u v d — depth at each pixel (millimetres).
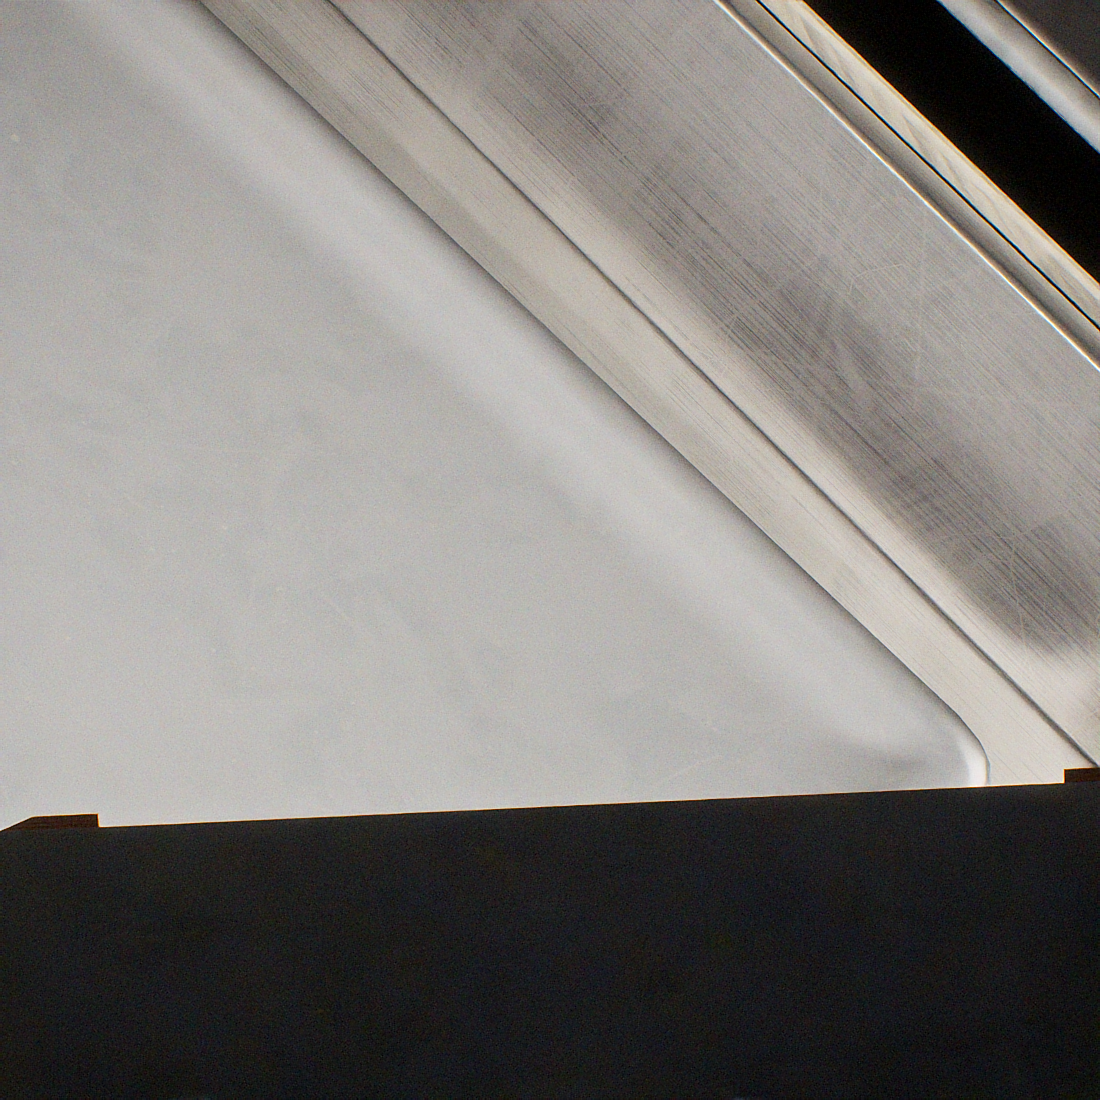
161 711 648
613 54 789
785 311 787
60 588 657
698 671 726
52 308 707
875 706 743
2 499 665
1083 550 760
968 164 758
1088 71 797
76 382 696
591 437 758
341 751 663
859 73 766
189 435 701
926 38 785
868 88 766
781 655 742
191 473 694
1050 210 761
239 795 644
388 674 683
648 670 719
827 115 758
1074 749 784
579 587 726
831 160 762
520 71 808
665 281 806
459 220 806
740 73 768
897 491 787
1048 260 754
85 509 674
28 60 756
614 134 798
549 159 813
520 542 727
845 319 777
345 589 693
